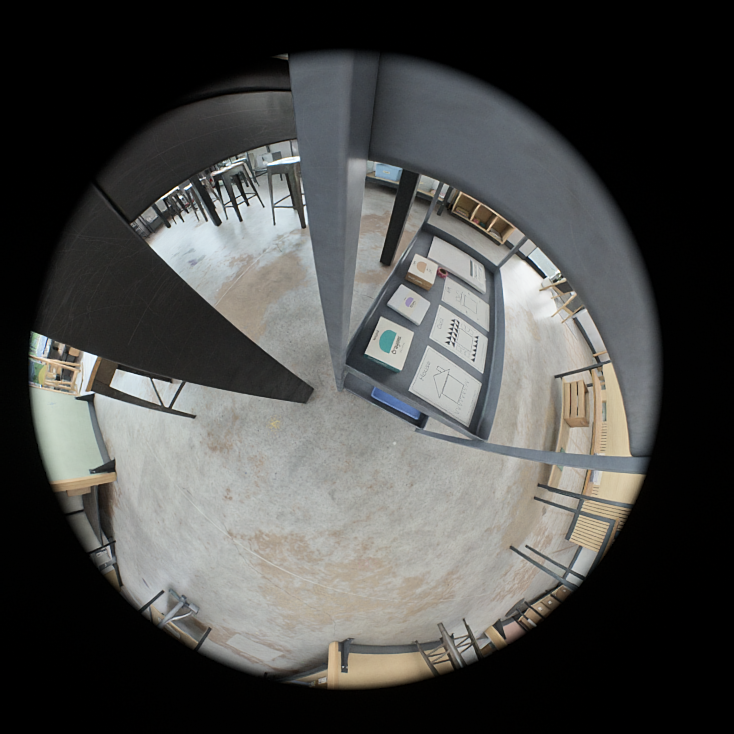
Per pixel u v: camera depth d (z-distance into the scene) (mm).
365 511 659
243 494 645
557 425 777
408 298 420
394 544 597
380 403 707
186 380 128
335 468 718
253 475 682
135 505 439
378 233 1179
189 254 1131
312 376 831
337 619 362
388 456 741
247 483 666
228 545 525
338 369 296
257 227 1200
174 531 471
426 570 520
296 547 575
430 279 419
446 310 432
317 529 619
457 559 528
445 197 1164
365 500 676
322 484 693
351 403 804
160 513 492
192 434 705
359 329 376
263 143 51
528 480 663
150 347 77
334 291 94
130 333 56
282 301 944
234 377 211
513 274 1243
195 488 614
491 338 420
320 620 350
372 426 778
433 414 316
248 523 595
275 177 1805
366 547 592
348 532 621
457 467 722
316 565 542
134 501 450
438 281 465
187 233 1297
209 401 766
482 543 549
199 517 556
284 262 1040
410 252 497
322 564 547
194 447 686
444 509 654
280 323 903
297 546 578
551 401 839
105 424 577
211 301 943
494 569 435
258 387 293
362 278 1011
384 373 375
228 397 780
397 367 351
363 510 660
